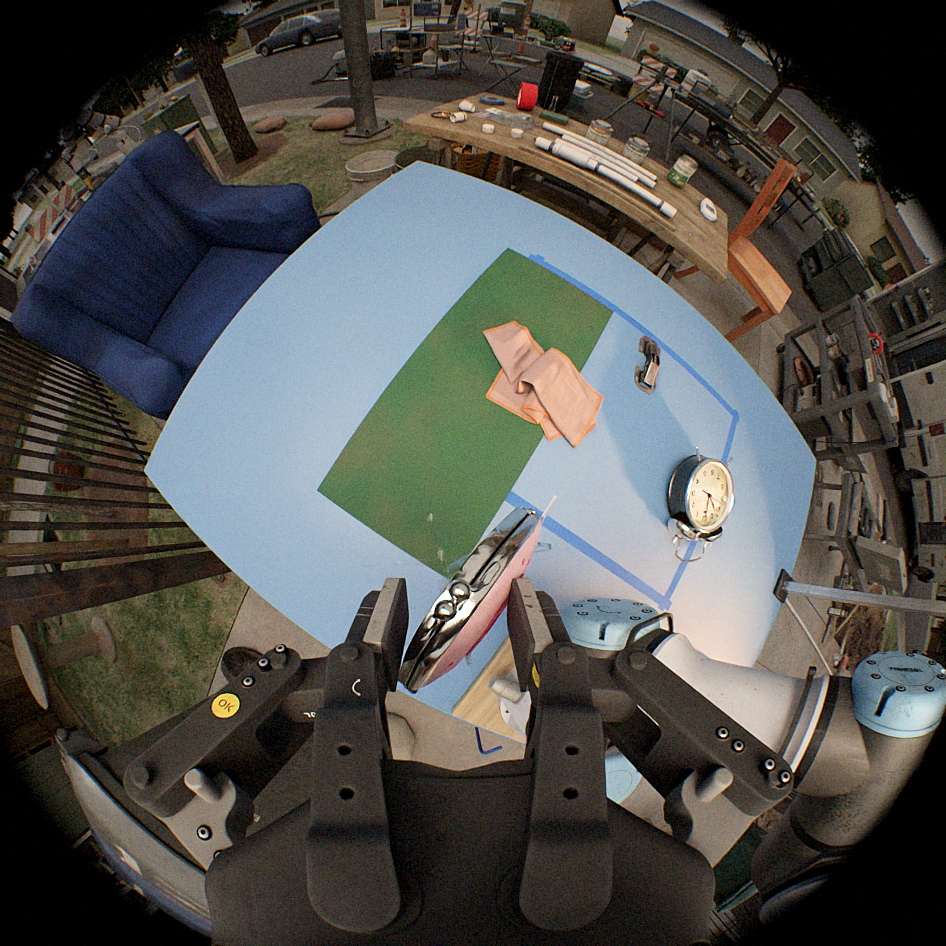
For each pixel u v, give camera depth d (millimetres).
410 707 1093
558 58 881
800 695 79
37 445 949
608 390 437
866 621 1273
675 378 451
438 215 448
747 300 1458
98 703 852
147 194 354
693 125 2110
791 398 1226
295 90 1507
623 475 427
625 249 1374
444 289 433
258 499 387
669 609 416
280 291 415
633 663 62
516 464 413
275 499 389
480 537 402
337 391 408
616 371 441
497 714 370
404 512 398
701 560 427
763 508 448
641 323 455
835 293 1293
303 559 385
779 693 91
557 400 405
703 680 139
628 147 505
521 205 465
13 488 856
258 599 1086
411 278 431
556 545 411
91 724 789
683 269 1408
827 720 51
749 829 604
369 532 395
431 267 435
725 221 563
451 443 410
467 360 421
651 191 533
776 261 1647
